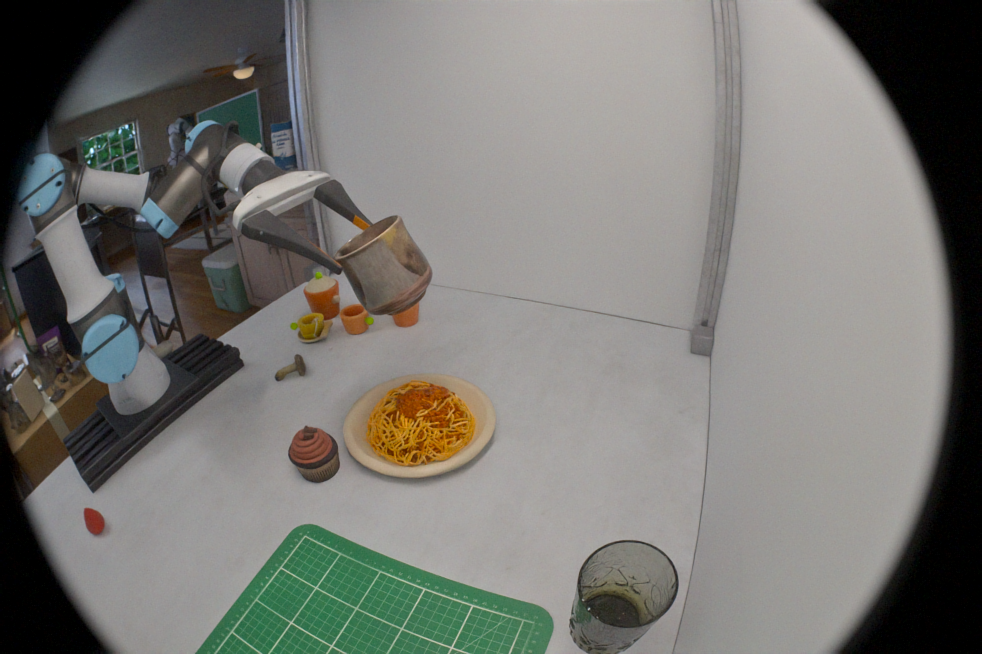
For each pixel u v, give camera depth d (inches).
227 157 16.99
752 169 16.94
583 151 26.97
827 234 7.28
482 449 21.29
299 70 31.01
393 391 22.79
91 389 43.21
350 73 30.90
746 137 18.27
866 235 5.14
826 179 7.16
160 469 19.53
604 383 25.18
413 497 18.82
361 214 19.46
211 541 15.92
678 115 22.74
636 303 30.72
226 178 17.32
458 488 19.21
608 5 20.60
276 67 248.45
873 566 2.97
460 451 20.91
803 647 3.72
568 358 27.61
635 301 30.68
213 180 18.12
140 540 15.08
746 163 18.59
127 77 120.85
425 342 30.15
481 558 15.92
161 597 12.65
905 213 3.58
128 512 16.44
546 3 22.19
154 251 63.64
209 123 17.45
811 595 4.38
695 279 27.68
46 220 11.37
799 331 9.01
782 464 8.28
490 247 33.95
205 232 128.51
